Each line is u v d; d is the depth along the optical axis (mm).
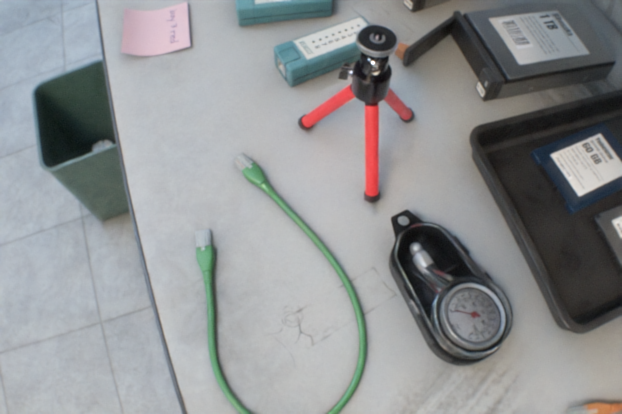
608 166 437
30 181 1306
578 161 439
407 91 488
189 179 435
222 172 439
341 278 389
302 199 427
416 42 485
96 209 1184
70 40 1581
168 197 426
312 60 470
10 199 1276
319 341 369
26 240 1217
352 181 437
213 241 407
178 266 396
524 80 471
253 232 412
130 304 1146
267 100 479
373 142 394
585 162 439
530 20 508
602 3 573
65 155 1173
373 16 541
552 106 446
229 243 406
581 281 389
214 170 440
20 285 1156
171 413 1026
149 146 452
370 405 346
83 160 1003
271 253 403
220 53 510
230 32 525
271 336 370
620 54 530
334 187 434
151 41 518
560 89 497
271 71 498
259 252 403
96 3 555
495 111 479
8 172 1319
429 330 351
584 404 343
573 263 397
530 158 448
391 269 390
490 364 360
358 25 493
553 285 360
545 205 424
